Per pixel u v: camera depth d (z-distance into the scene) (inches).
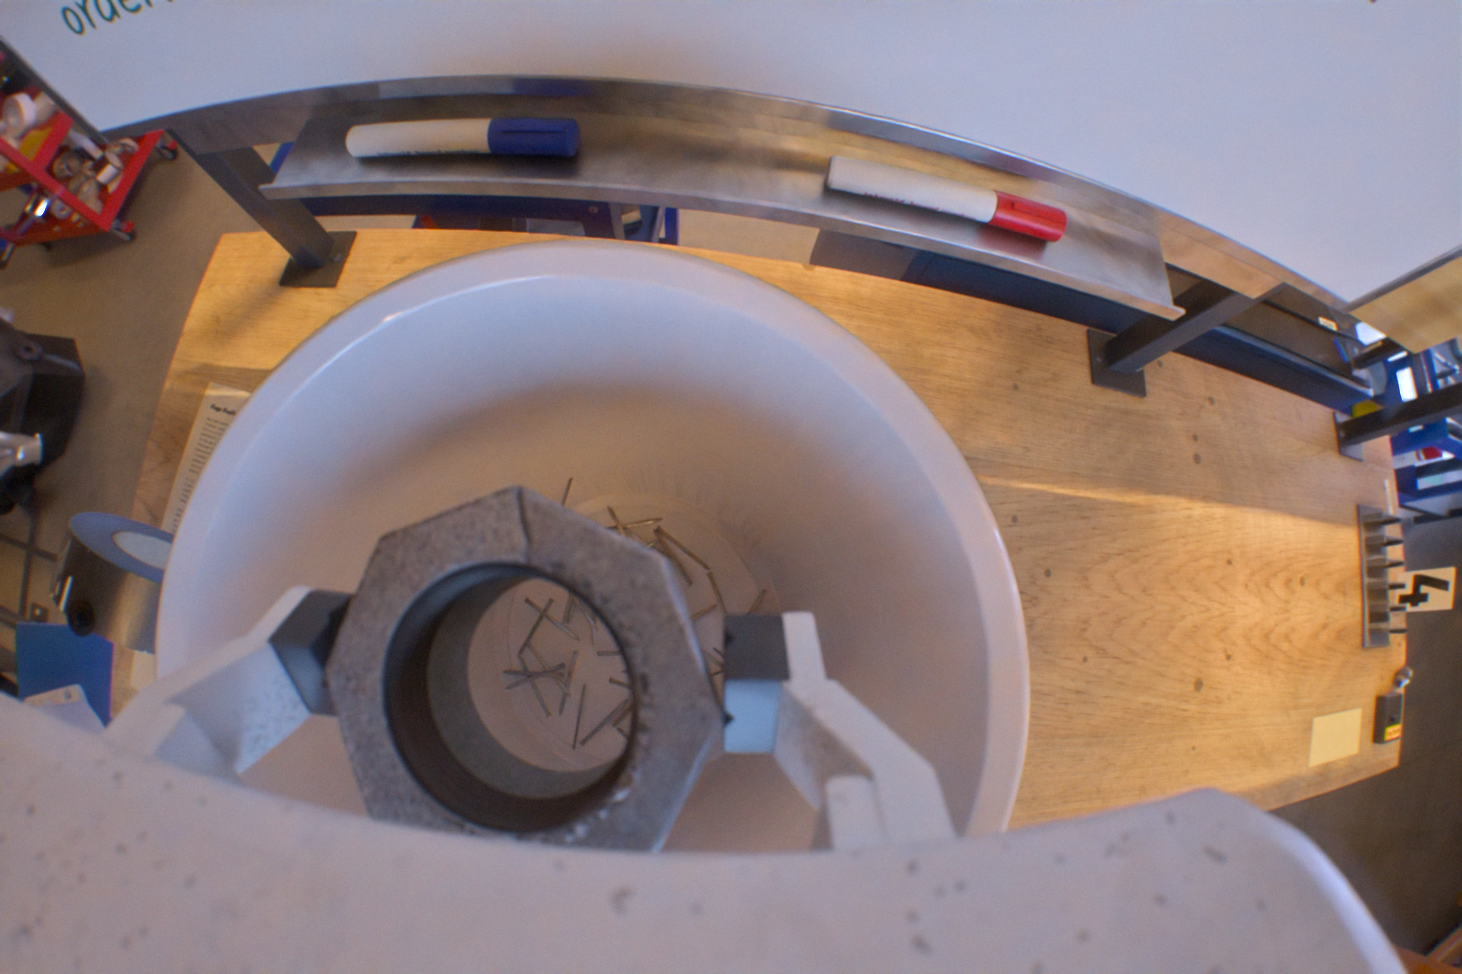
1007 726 5.74
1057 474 17.85
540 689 14.55
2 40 3.72
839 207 10.22
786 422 8.38
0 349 30.36
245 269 15.84
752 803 11.09
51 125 32.37
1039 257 10.63
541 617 14.86
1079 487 17.87
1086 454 18.16
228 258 15.83
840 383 6.57
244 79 7.53
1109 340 18.82
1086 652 16.75
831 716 2.74
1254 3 4.94
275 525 6.29
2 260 44.48
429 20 7.19
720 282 6.35
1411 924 51.08
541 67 8.54
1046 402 18.34
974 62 7.74
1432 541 66.92
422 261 16.70
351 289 16.21
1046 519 17.47
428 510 9.96
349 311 5.69
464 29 7.50
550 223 32.84
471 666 13.03
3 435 28.79
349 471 7.36
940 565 6.81
